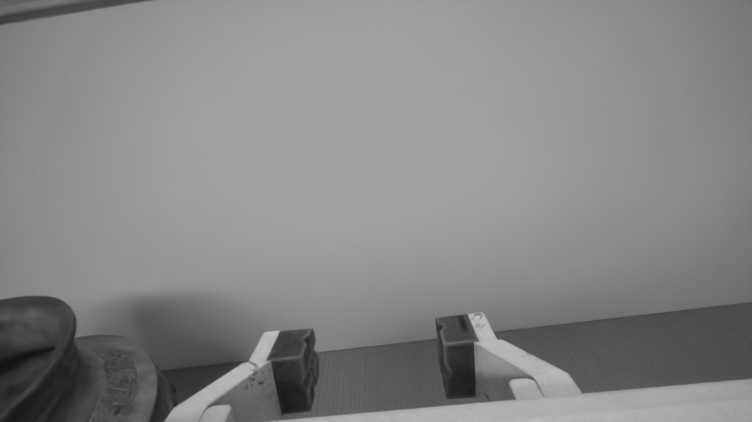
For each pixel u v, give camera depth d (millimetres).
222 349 686
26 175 518
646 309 663
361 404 595
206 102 477
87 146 500
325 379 644
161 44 444
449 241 585
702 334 620
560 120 498
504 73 468
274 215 556
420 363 645
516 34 447
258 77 464
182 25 435
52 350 454
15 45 441
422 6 431
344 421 69
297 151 510
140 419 346
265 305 639
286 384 106
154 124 489
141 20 432
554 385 83
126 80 462
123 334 663
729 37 454
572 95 483
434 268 609
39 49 443
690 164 532
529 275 621
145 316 644
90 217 551
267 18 433
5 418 262
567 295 643
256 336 673
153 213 550
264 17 433
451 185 540
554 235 584
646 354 602
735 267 622
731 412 63
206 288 619
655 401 67
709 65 469
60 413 310
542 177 537
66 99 471
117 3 423
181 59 452
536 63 463
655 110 494
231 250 584
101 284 610
